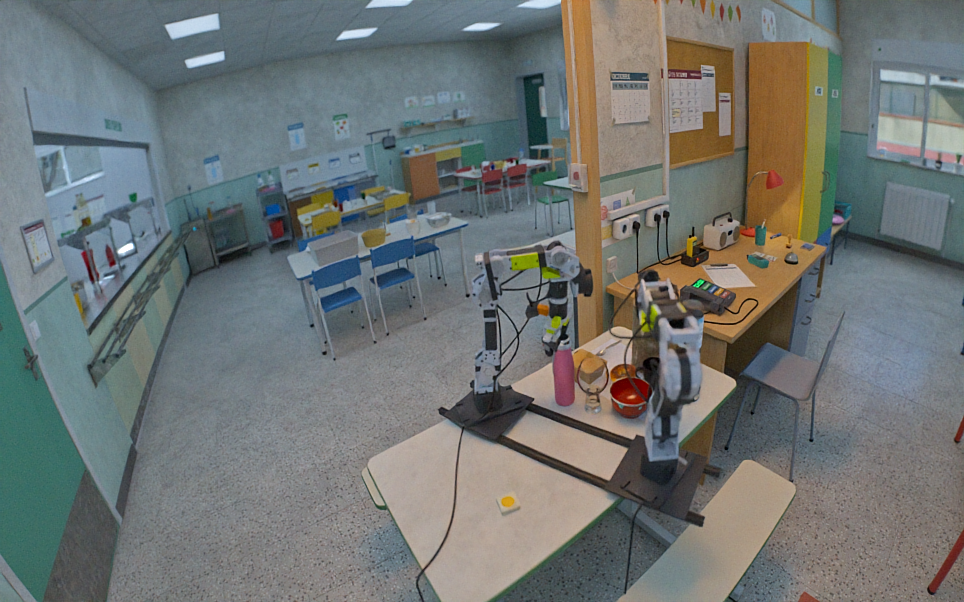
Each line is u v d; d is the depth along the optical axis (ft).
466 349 10.605
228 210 21.538
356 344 11.370
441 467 4.037
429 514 3.527
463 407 4.655
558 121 28.207
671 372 2.703
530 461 4.010
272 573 5.195
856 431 6.248
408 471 4.012
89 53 8.158
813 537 4.780
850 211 13.418
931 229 11.545
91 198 16.444
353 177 24.403
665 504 3.237
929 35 9.887
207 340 12.524
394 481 3.900
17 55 4.371
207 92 19.321
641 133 6.478
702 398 4.483
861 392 7.085
